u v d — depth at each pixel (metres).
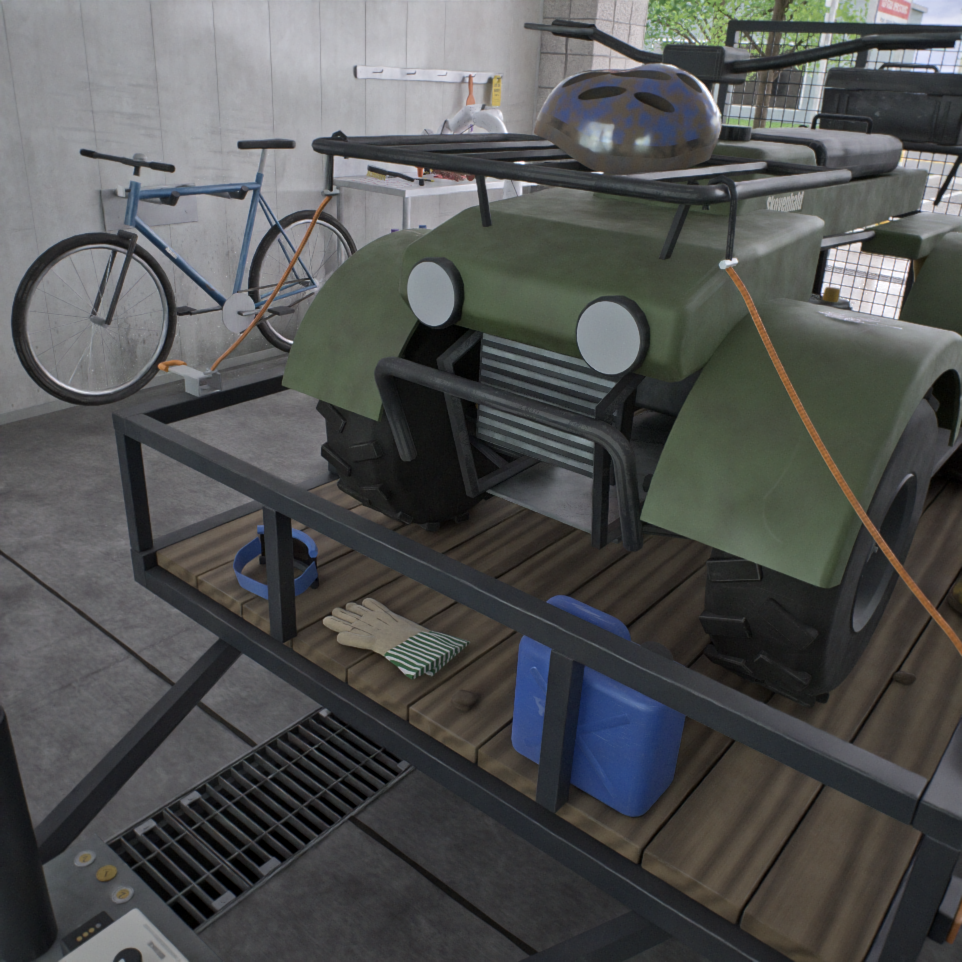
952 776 0.917
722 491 1.213
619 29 5.446
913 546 2.052
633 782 1.216
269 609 1.578
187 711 1.579
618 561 1.936
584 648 1.117
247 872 2.024
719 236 1.374
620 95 1.188
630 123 1.188
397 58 4.662
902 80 2.389
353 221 4.777
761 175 1.537
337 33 4.315
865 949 1.075
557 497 1.678
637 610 1.747
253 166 4.183
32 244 3.495
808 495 1.151
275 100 4.162
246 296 3.847
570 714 1.185
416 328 1.728
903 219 2.334
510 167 1.125
